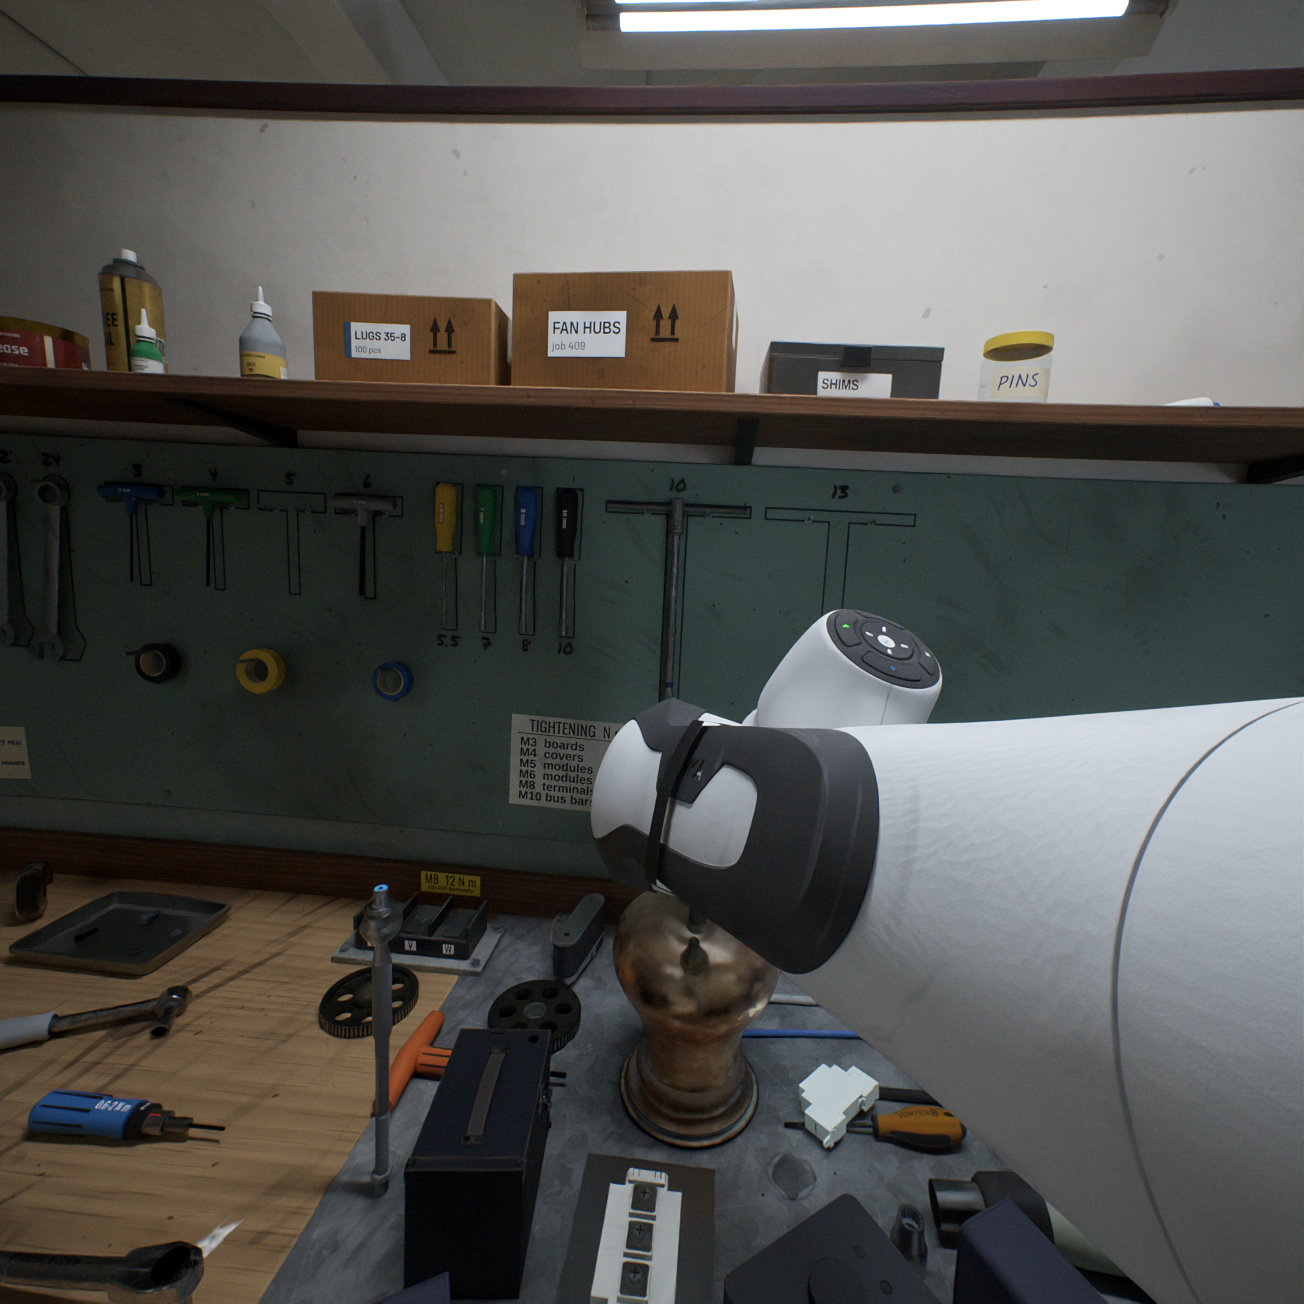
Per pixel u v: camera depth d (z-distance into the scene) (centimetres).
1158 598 89.8
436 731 101.7
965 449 86.3
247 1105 68.1
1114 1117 9.1
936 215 87.7
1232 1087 7.6
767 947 15.4
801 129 87.7
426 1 228.1
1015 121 85.5
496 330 76.9
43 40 261.3
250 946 93.1
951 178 86.9
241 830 109.3
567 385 75.8
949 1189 58.6
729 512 91.6
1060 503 89.3
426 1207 50.8
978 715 94.1
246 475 98.9
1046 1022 10.3
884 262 89.0
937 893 12.7
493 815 102.8
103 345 100.1
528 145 91.0
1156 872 9.3
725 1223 58.4
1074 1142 9.9
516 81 263.1
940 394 90.6
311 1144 64.1
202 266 97.2
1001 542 90.6
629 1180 54.4
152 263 97.8
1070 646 91.7
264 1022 79.2
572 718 99.5
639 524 94.7
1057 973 10.2
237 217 95.8
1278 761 9.1
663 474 93.4
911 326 89.8
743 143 88.6
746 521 93.3
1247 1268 7.5
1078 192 85.9
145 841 108.0
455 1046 62.3
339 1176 61.1
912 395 73.4
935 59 144.4
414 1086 70.9
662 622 96.3
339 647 101.3
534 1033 64.4
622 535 95.1
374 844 107.5
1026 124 85.4
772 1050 78.3
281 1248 55.2
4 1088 69.6
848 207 88.5
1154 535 88.8
